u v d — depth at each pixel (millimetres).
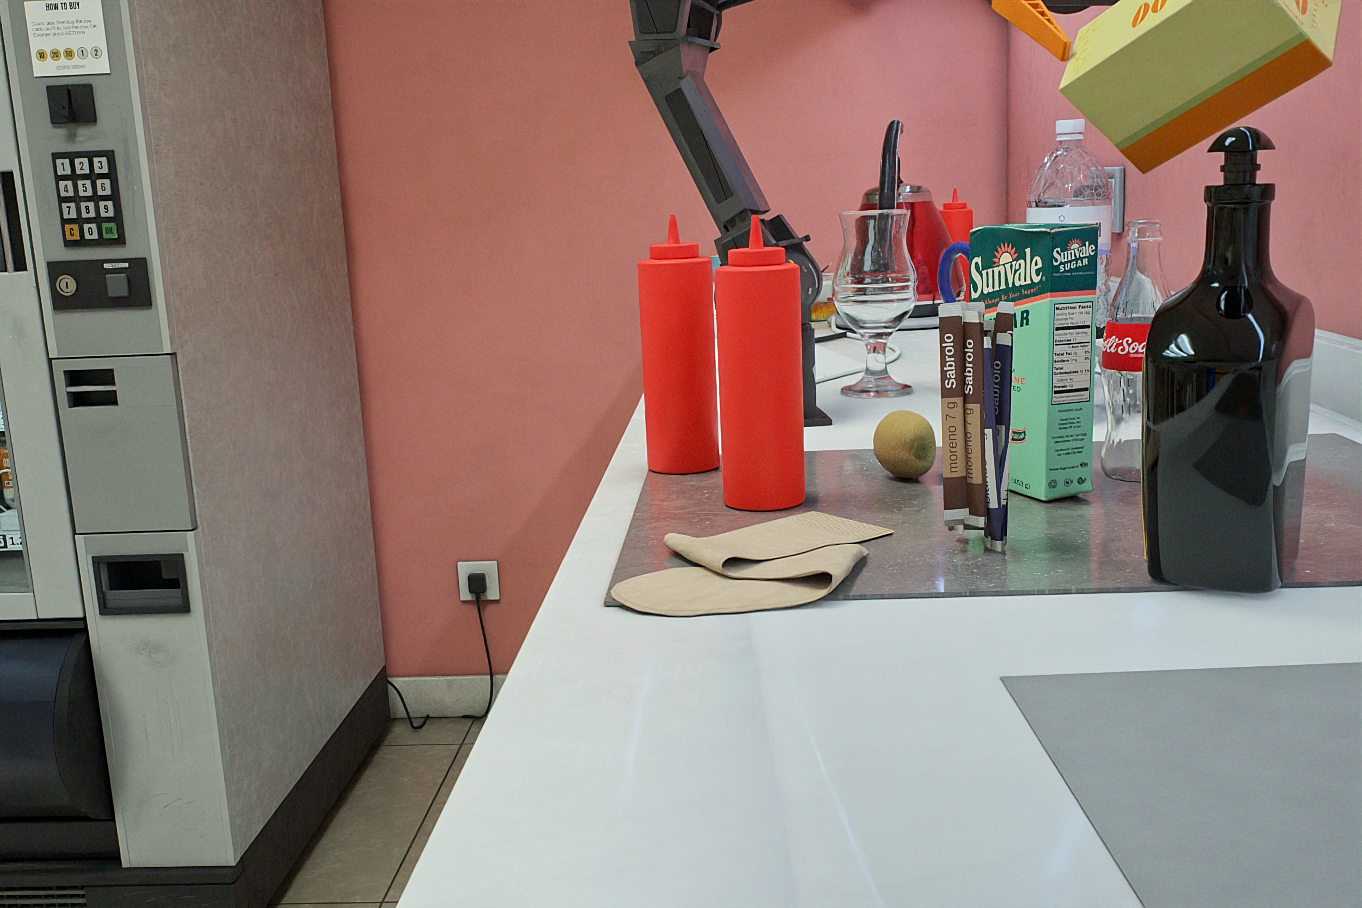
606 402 2664
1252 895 390
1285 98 1222
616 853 432
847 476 947
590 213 2587
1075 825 437
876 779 477
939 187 2545
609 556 781
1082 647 599
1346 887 392
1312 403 1143
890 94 2514
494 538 2734
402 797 2443
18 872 1923
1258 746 488
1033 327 834
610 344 2639
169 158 1772
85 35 1675
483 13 2519
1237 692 538
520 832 450
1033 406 843
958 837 433
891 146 1821
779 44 2505
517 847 439
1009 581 689
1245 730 502
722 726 530
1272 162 1257
